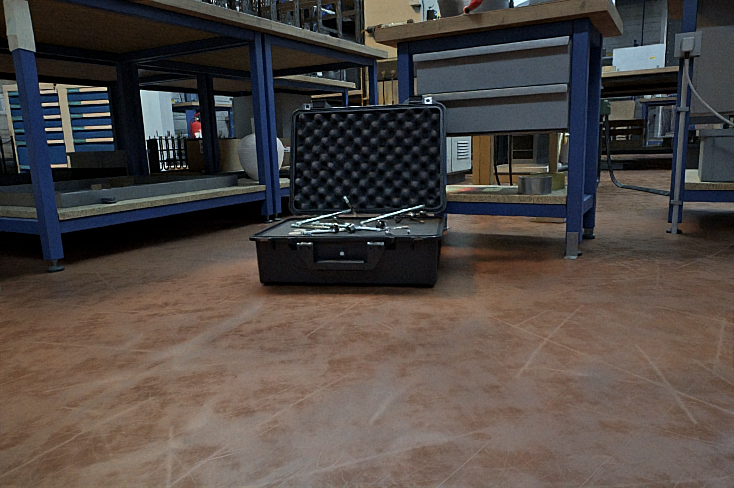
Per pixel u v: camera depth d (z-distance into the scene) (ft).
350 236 4.096
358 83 19.813
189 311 3.749
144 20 6.528
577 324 3.219
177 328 3.405
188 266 5.168
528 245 5.577
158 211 6.130
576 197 4.906
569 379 2.502
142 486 1.823
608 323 3.217
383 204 5.150
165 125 21.275
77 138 15.240
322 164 5.310
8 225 5.374
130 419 2.278
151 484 1.832
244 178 9.387
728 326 3.098
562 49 4.722
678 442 1.966
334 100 18.439
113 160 11.077
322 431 2.129
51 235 5.071
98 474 1.899
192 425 2.210
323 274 4.222
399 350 2.919
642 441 1.981
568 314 3.403
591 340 2.963
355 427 2.150
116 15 6.237
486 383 2.492
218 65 10.372
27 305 4.041
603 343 2.914
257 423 2.208
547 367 2.639
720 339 2.911
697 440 1.975
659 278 4.155
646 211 7.638
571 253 4.999
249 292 4.178
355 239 4.074
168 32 7.254
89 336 3.316
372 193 5.135
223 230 7.300
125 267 5.224
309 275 4.244
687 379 2.459
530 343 2.951
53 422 2.276
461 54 5.080
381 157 5.220
